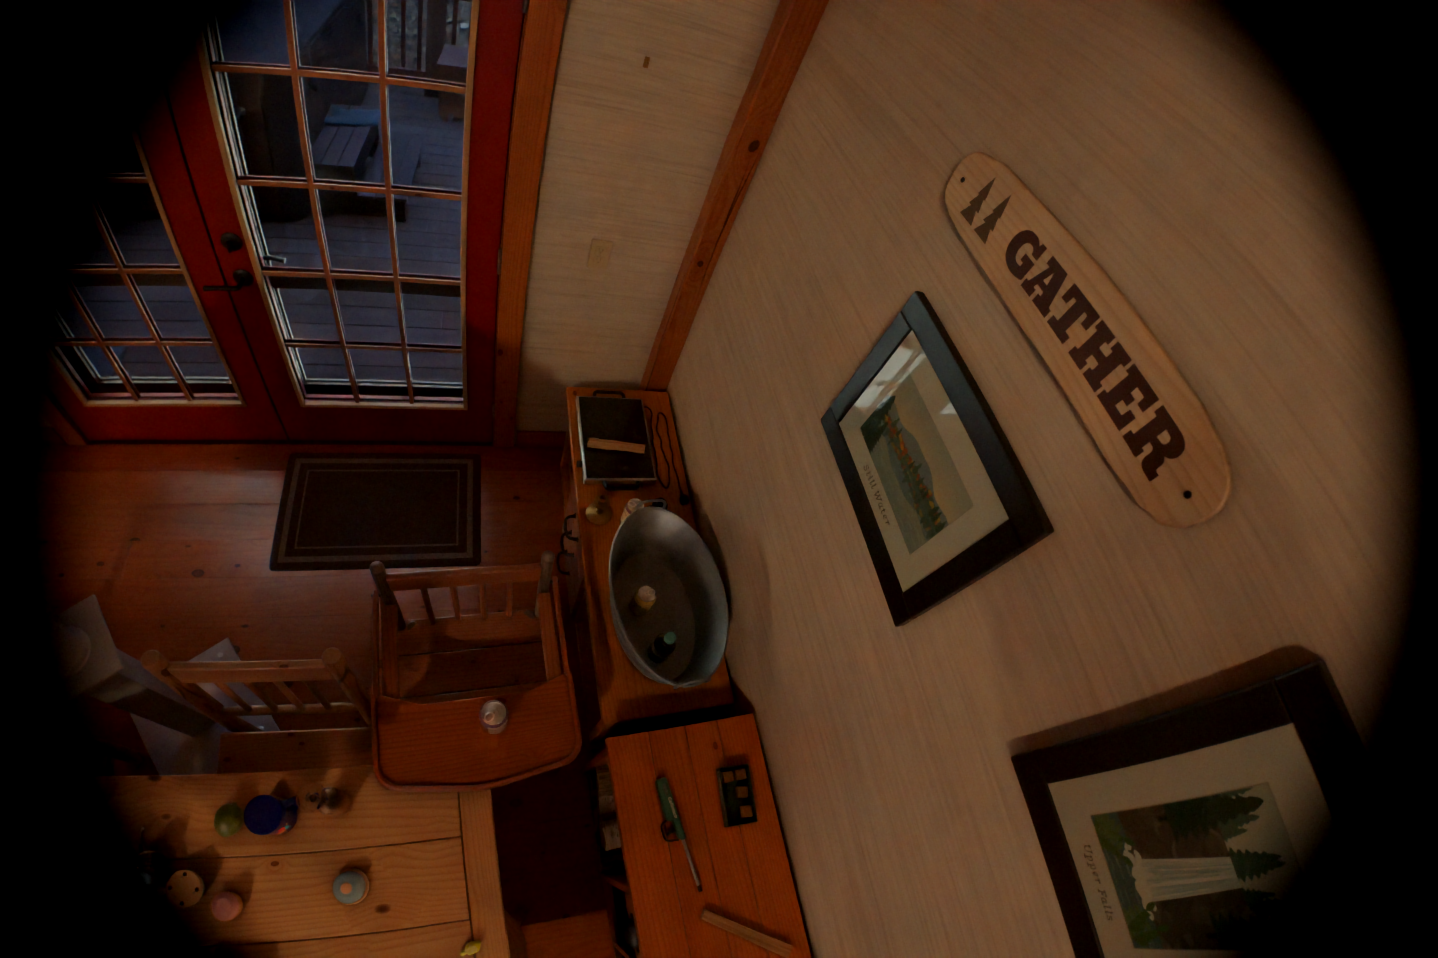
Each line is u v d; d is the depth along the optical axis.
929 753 0.947
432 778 1.126
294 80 1.091
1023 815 0.751
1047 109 0.693
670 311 2.025
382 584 1.236
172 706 1.295
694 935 1.201
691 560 1.771
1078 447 0.695
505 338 1.991
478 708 1.244
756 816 1.384
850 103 1.130
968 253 0.860
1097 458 0.669
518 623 1.584
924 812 0.949
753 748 1.514
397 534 2.136
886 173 1.036
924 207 0.946
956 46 0.836
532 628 1.591
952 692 0.903
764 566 1.546
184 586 1.709
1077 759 0.657
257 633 1.744
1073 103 0.654
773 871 1.346
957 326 0.892
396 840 1.051
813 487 1.314
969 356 0.871
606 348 2.188
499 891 1.073
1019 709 0.775
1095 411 0.653
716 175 1.613
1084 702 0.676
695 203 1.717
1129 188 0.599
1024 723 0.765
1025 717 0.764
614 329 2.111
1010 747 0.785
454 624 1.513
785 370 1.430
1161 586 0.588
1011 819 0.771
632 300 2.009
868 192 1.092
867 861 1.096
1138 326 0.593
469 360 2.060
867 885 1.091
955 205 0.856
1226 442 0.518
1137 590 0.616
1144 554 0.609
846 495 1.193
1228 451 0.516
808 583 1.336
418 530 2.178
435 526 2.215
